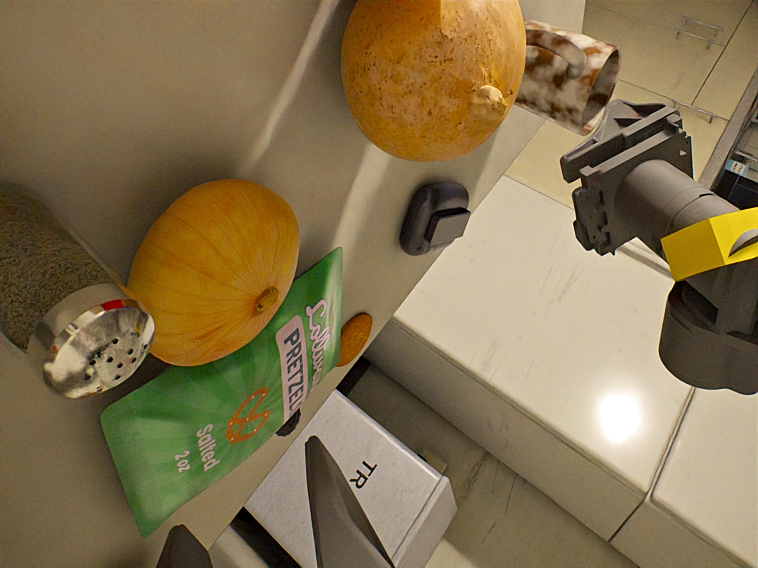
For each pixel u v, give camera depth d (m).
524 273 1.553
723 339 0.359
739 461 1.221
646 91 2.099
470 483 1.826
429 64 0.273
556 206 1.688
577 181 1.855
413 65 0.274
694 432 1.264
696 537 1.196
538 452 1.500
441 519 1.552
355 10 0.291
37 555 0.287
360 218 0.418
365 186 0.406
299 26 0.292
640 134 0.424
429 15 0.271
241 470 0.419
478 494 1.804
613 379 1.352
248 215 0.248
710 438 1.254
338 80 0.335
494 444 1.736
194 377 0.293
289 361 0.345
